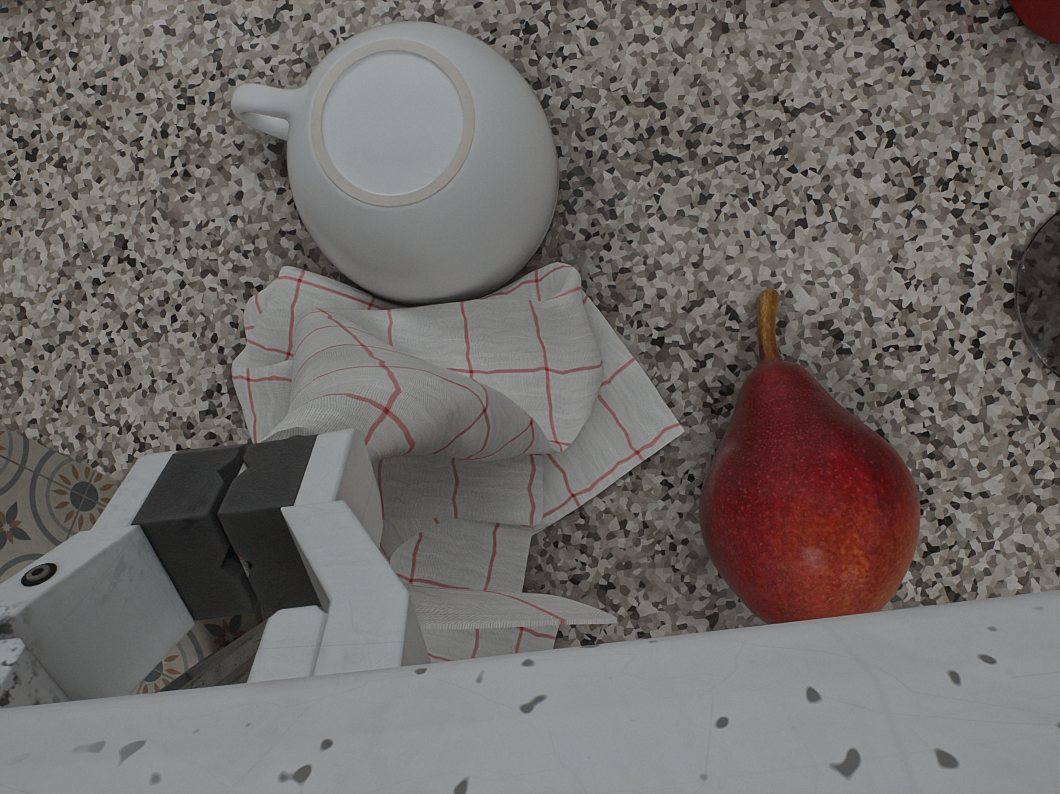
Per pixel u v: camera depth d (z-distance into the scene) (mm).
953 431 261
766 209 265
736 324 266
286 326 268
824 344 264
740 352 266
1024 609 51
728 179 266
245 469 96
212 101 281
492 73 221
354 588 70
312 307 268
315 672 62
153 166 283
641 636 271
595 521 272
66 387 288
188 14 281
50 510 1244
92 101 285
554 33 270
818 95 263
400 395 134
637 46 267
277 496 86
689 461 269
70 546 82
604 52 268
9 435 1248
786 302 265
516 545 268
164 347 284
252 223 280
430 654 272
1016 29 257
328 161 215
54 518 1244
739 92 265
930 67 259
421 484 260
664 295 268
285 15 278
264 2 278
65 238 286
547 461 270
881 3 260
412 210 215
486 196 221
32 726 53
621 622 272
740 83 265
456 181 214
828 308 264
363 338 192
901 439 262
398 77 215
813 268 264
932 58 259
